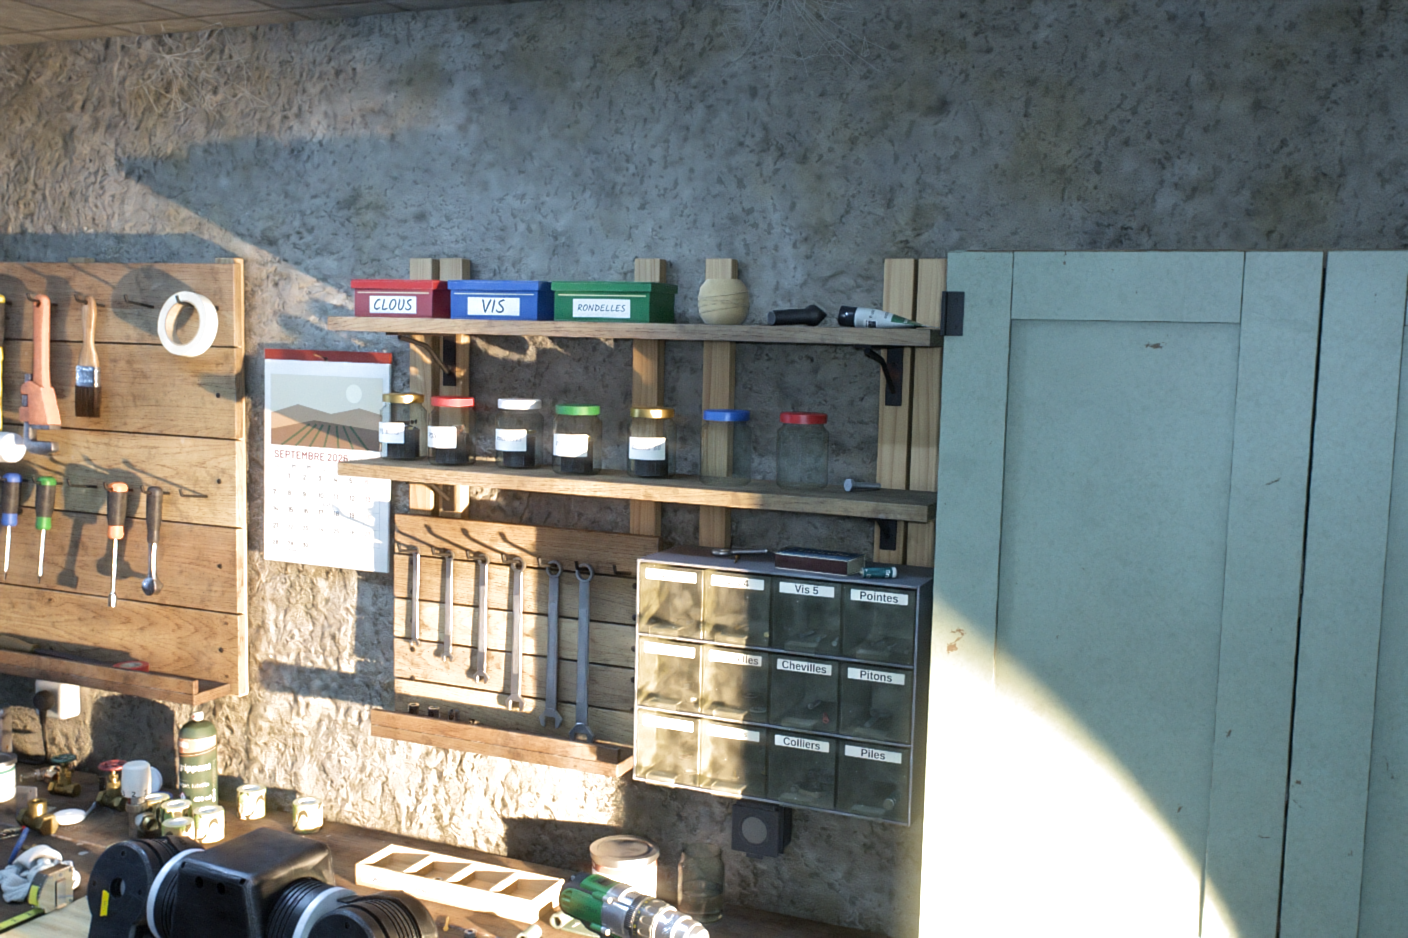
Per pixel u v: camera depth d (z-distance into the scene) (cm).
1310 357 141.2
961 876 161.0
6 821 245.1
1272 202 178.4
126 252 258.2
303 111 238.9
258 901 133.7
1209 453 146.7
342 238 238.2
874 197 199.2
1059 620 154.6
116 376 254.9
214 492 247.8
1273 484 143.6
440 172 229.0
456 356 226.7
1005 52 190.5
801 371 205.9
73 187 262.2
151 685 245.9
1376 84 172.3
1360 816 143.0
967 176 193.9
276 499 246.2
